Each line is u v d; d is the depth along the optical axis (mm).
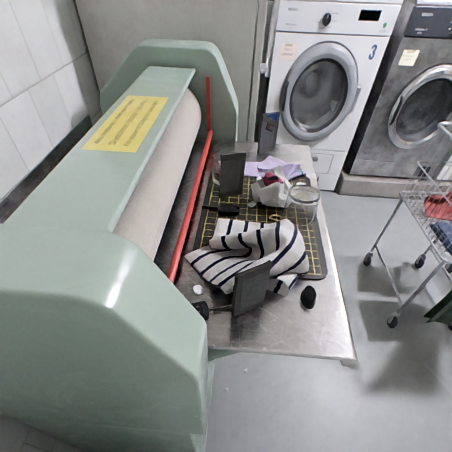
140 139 497
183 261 574
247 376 1423
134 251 280
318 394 1374
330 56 1752
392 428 1284
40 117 745
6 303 237
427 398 1373
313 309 506
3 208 605
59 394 431
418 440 1255
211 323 483
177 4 820
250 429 1269
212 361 1072
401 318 1665
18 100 669
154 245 491
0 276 235
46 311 242
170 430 560
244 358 1484
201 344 362
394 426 1289
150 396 401
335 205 2371
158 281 303
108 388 389
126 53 919
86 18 860
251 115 1028
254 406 1332
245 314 496
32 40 696
